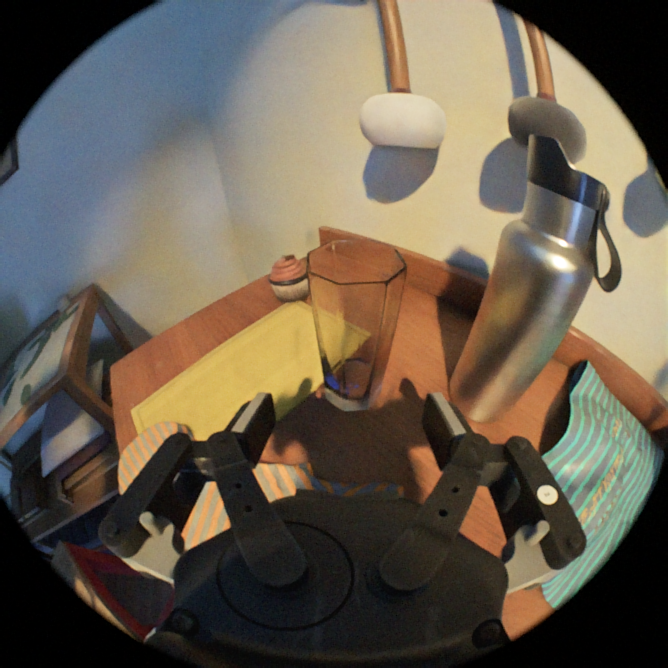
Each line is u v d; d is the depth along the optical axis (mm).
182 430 191
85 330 407
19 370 251
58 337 333
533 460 53
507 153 172
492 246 257
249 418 97
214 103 515
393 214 354
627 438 83
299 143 404
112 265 616
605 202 53
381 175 327
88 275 555
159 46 251
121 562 208
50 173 274
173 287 837
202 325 334
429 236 327
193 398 231
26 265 330
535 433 158
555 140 52
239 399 229
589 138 76
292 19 181
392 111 165
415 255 332
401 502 53
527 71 78
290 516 51
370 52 185
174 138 552
